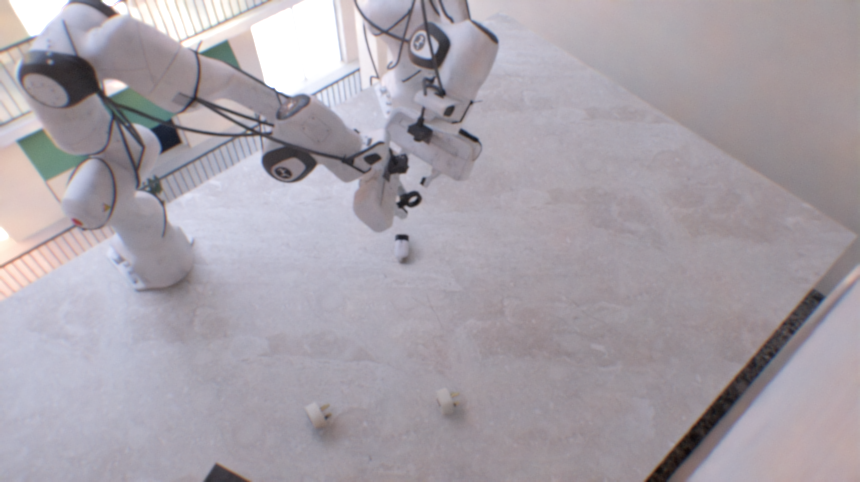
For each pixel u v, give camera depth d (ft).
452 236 5.558
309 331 5.011
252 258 5.402
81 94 3.473
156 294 5.189
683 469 6.025
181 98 3.596
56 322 5.032
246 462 4.422
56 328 5.001
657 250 5.496
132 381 4.755
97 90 3.520
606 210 5.744
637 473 4.408
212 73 3.707
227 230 5.568
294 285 5.253
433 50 3.898
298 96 3.822
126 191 4.375
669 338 5.010
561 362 4.882
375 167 4.212
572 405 4.686
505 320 5.086
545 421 4.614
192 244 5.459
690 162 6.093
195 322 5.045
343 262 5.389
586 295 5.228
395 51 5.716
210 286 5.238
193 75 3.589
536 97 6.593
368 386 4.753
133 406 4.644
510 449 4.494
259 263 5.373
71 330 4.993
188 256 5.312
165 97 3.578
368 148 3.890
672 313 5.140
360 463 4.427
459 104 4.019
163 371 4.804
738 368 4.870
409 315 5.103
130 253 4.991
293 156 3.866
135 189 4.474
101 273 5.299
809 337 5.077
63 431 4.533
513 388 4.757
